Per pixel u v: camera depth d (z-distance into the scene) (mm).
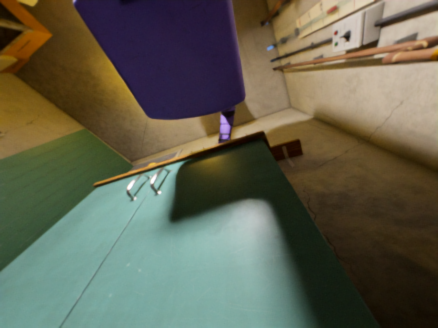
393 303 368
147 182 546
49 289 289
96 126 2073
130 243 312
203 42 313
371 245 474
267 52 1463
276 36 1350
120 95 1772
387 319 352
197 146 1930
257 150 441
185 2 273
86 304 234
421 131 571
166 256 253
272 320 147
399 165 667
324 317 136
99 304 226
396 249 446
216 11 281
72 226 475
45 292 286
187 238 268
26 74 1628
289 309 149
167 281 217
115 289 237
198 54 328
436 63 446
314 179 778
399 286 386
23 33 1075
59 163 1423
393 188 594
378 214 539
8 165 1132
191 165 527
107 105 1860
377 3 517
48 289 290
